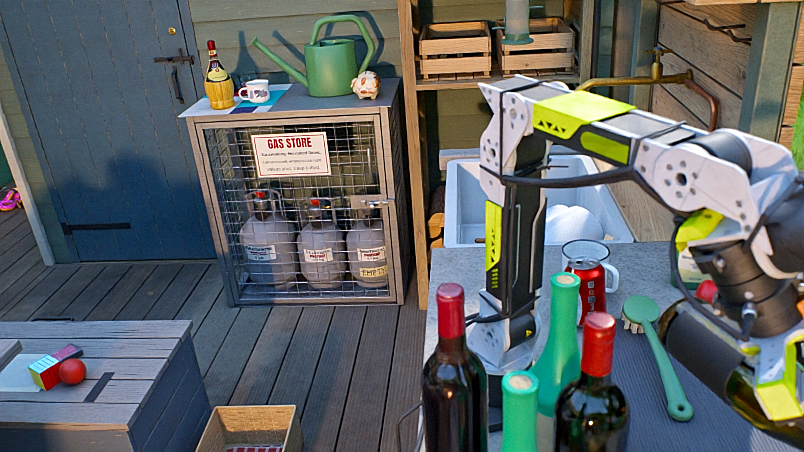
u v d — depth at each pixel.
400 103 2.859
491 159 0.734
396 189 2.775
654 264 1.241
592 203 1.658
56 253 3.358
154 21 2.767
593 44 1.902
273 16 2.729
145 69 2.867
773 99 1.004
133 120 2.983
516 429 0.532
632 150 0.564
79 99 2.954
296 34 2.752
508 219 0.734
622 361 0.982
